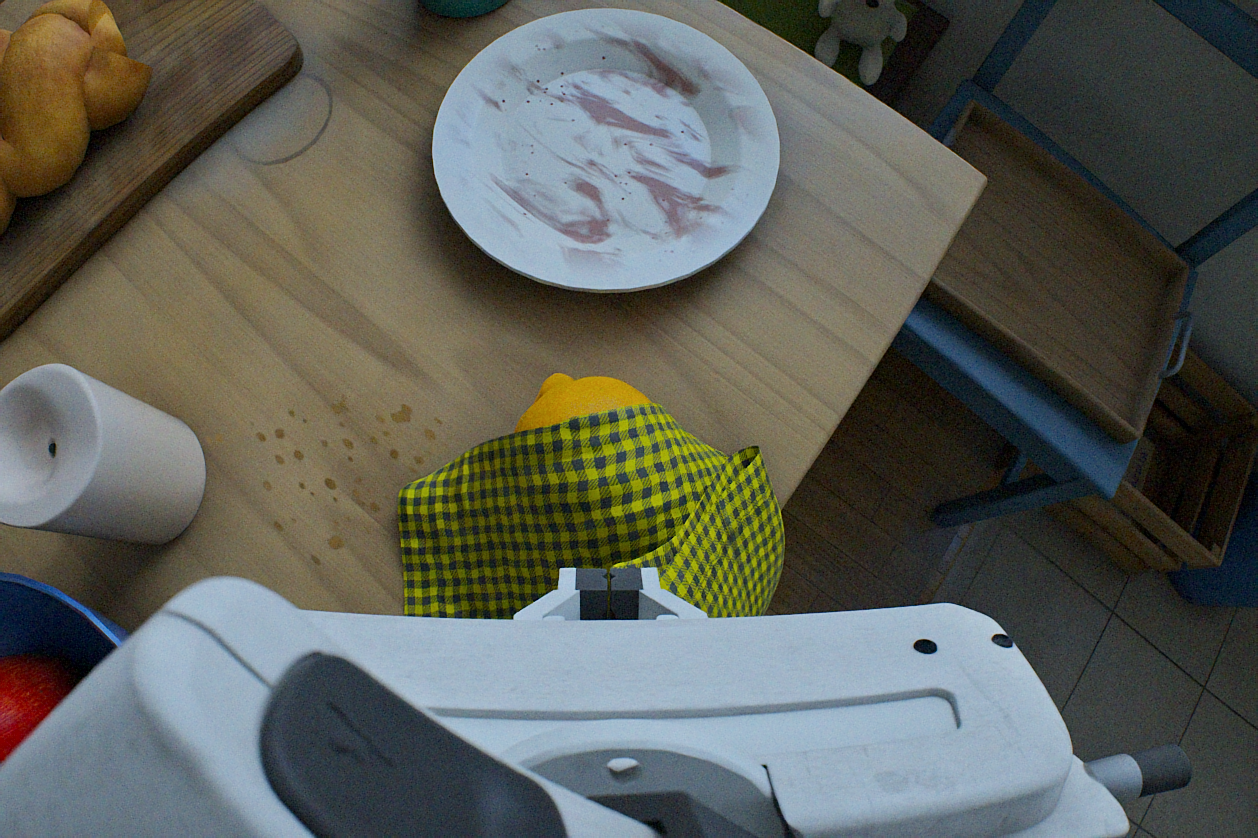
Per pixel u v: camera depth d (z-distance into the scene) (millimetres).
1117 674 1078
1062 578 1118
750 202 386
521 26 407
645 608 203
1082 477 701
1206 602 1072
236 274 377
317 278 380
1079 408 705
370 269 383
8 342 356
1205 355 1004
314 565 341
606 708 137
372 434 360
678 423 346
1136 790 121
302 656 56
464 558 334
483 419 367
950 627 165
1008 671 144
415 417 364
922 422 1171
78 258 365
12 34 314
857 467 1143
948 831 109
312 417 360
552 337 380
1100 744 1043
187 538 338
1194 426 1103
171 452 313
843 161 422
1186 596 1106
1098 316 739
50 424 257
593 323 384
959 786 111
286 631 57
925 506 1135
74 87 329
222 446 352
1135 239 763
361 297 379
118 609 324
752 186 390
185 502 327
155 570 332
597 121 412
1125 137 820
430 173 401
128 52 395
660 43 415
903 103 1066
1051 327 729
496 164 397
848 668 150
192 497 333
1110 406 711
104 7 349
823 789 113
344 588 339
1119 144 837
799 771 118
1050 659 1080
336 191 395
